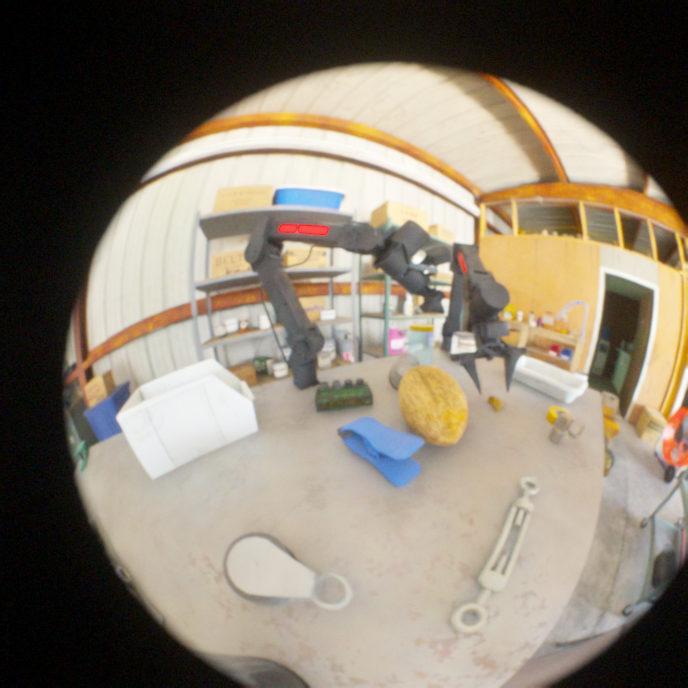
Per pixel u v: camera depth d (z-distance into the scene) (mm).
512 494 197
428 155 1510
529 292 2504
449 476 231
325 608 82
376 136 1030
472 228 2823
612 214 1155
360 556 138
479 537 154
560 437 265
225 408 238
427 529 167
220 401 229
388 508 190
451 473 236
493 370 615
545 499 181
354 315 1497
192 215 623
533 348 2523
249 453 241
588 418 342
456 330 752
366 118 710
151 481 127
